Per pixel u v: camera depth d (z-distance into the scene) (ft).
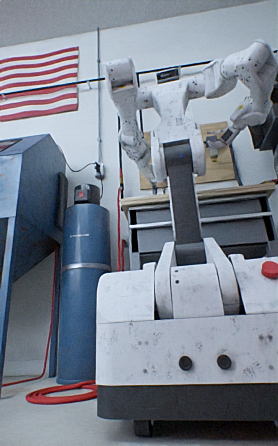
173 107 4.262
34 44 9.307
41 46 9.223
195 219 3.618
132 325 2.125
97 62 8.493
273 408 1.765
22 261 5.383
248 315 1.973
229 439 1.881
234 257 2.378
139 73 7.856
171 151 3.818
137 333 2.096
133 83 3.757
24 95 8.431
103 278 2.523
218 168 6.709
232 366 1.885
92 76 8.428
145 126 7.512
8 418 2.671
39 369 5.710
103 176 7.061
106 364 2.076
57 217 5.967
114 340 2.115
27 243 5.170
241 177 6.609
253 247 4.596
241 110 4.455
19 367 5.777
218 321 2.002
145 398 1.943
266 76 3.622
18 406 3.124
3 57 9.293
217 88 4.179
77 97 8.216
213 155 6.551
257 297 2.050
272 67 3.621
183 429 2.118
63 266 5.176
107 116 7.812
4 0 8.179
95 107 7.986
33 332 6.019
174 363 1.969
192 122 4.038
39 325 6.054
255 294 2.072
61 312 4.891
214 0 8.451
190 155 3.748
